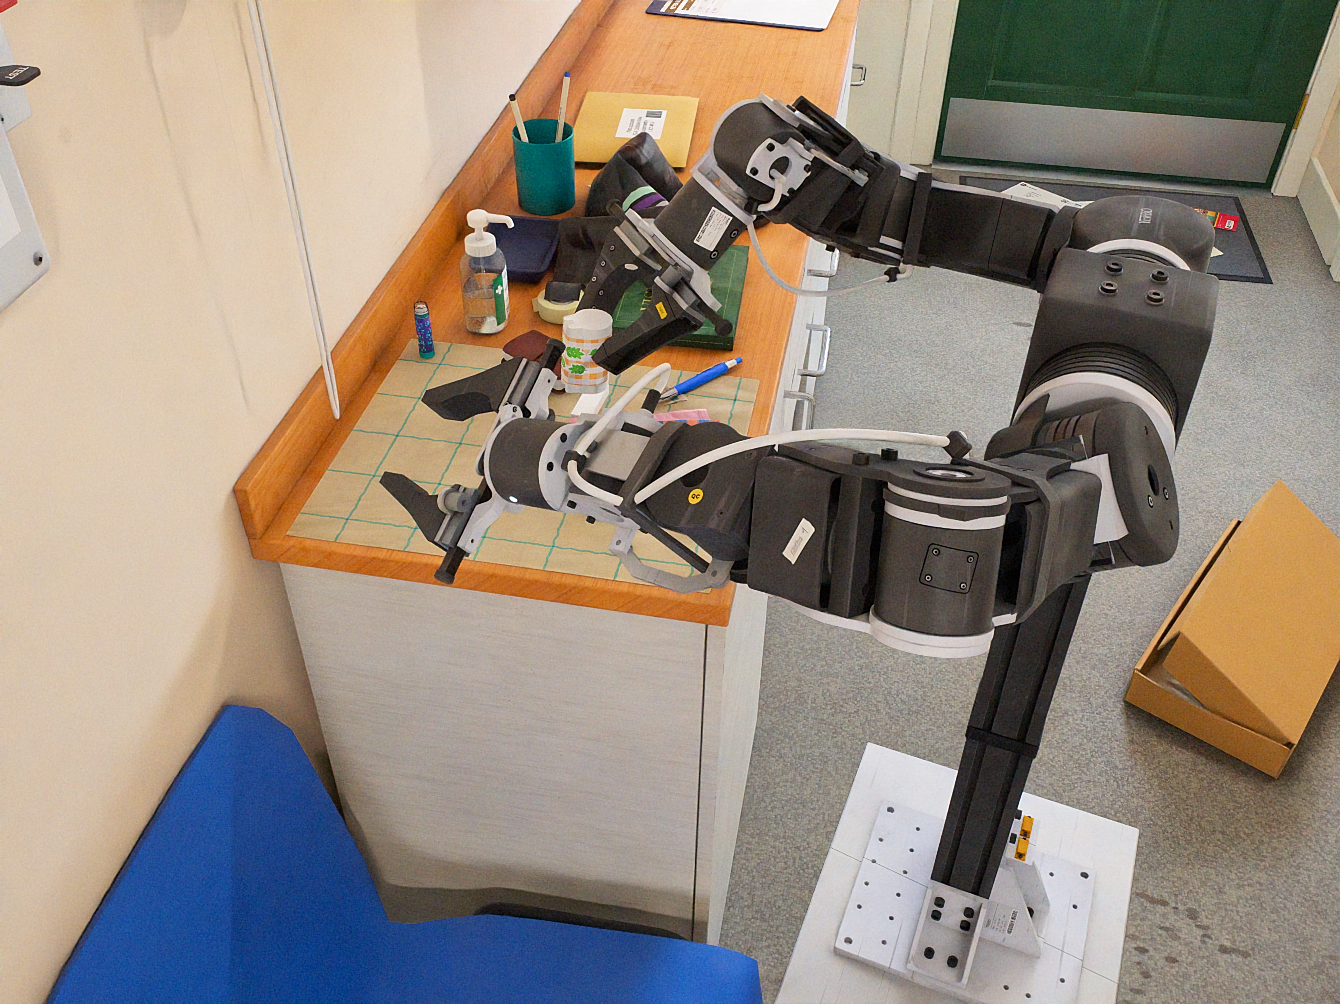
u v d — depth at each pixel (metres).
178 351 0.997
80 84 0.837
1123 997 1.768
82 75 0.837
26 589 0.848
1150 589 2.399
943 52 3.586
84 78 0.840
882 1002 1.260
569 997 1.297
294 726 1.316
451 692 1.255
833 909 1.339
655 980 1.305
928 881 1.355
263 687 1.230
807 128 0.941
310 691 1.345
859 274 3.302
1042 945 1.293
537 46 1.876
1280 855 1.950
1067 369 0.820
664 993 1.295
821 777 2.050
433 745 1.318
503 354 1.381
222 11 0.998
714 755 1.243
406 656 1.232
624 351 0.956
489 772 1.330
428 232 1.473
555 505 0.762
